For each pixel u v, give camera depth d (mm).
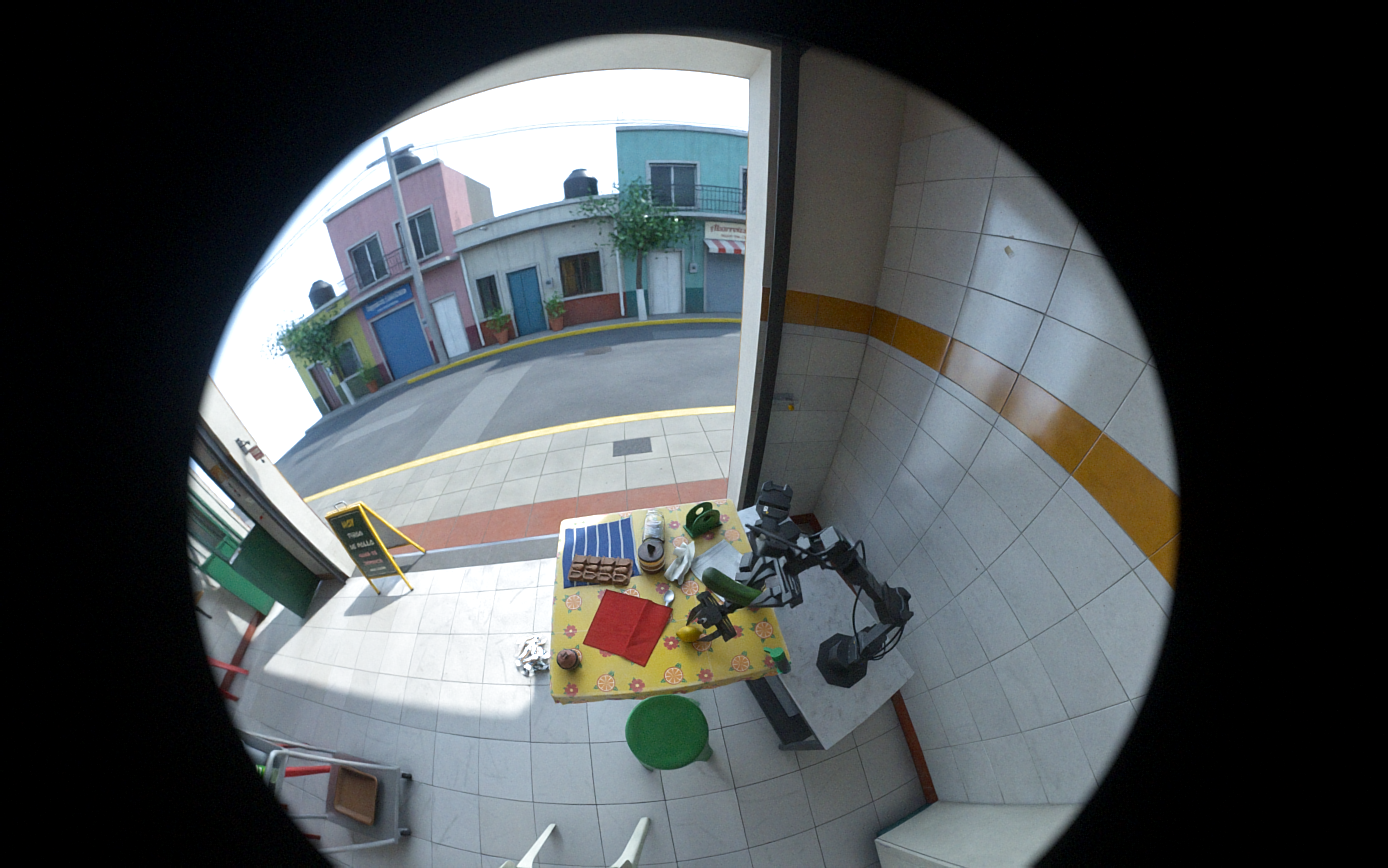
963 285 555
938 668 928
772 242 815
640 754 820
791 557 534
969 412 721
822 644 961
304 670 1041
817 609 1069
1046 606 474
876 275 903
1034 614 515
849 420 1472
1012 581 612
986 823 381
